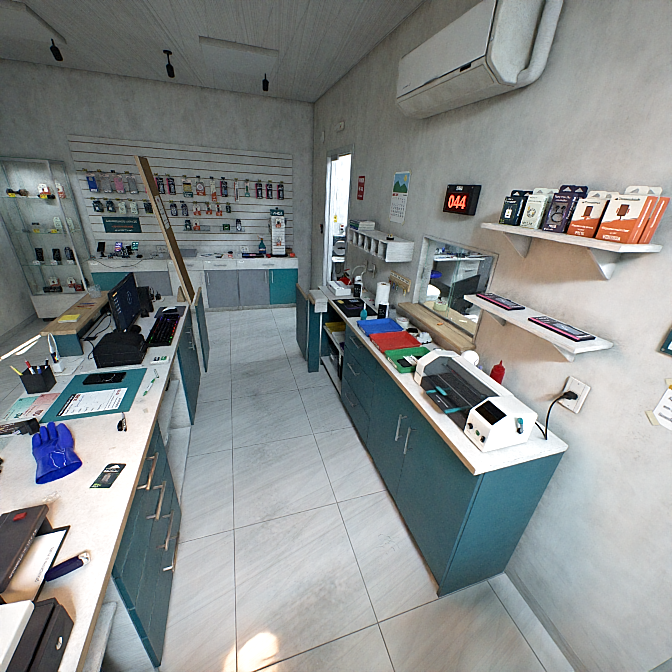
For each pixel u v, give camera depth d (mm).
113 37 2514
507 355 1454
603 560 1124
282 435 2369
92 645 825
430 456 1395
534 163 1246
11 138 3400
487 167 1471
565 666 1278
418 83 1591
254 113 3958
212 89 3734
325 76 3113
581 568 1204
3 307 3442
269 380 3023
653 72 882
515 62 1198
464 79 1334
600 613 1150
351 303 2550
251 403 2692
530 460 1165
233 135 3991
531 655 1304
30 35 2456
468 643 1328
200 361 3271
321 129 3892
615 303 1020
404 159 2147
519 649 1319
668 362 905
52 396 1301
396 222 2324
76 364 1529
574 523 1215
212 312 4500
